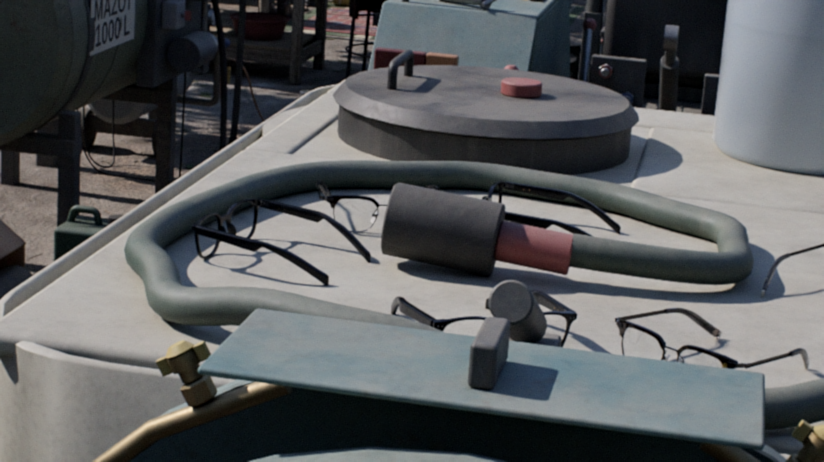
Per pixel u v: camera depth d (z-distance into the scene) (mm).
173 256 1837
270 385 1328
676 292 1835
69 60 5550
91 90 5960
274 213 2037
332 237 1953
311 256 1873
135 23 6106
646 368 1287
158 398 1514
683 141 2607
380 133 2373
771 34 2414
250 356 1253
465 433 1357
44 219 6493
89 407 1531
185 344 1338
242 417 1392
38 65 5544
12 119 5608
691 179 2361
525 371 1262
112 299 1682
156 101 6730
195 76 9522
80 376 1526
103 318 1624
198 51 6341
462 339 1323
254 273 1798
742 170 2439
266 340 1290
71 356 1533
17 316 1613
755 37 2436
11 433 1592
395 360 1266
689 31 4514
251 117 8566
